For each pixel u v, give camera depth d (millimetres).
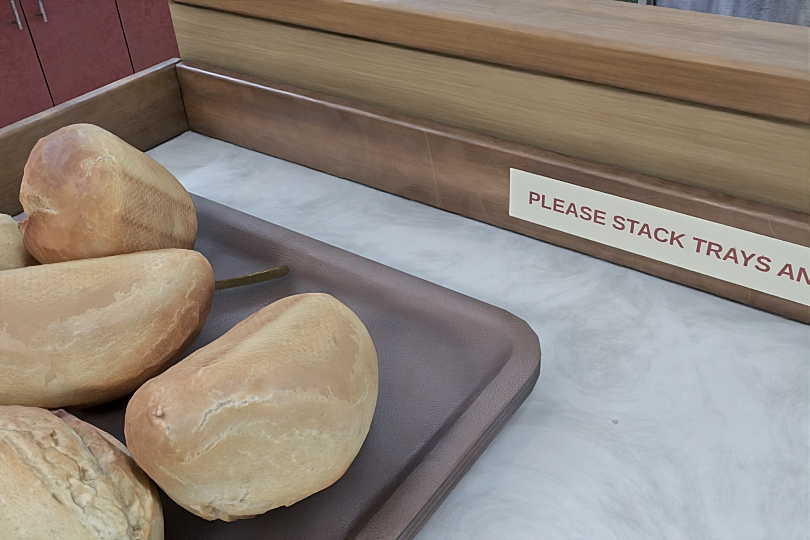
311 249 536
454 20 536
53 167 423
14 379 376
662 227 520
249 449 299
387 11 565
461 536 382
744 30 479
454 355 465
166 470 302
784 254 479
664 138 512
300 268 536
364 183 670
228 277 543
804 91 427
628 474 407
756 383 456
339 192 667
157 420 295
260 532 370
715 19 499
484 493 402
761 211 478
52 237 436
